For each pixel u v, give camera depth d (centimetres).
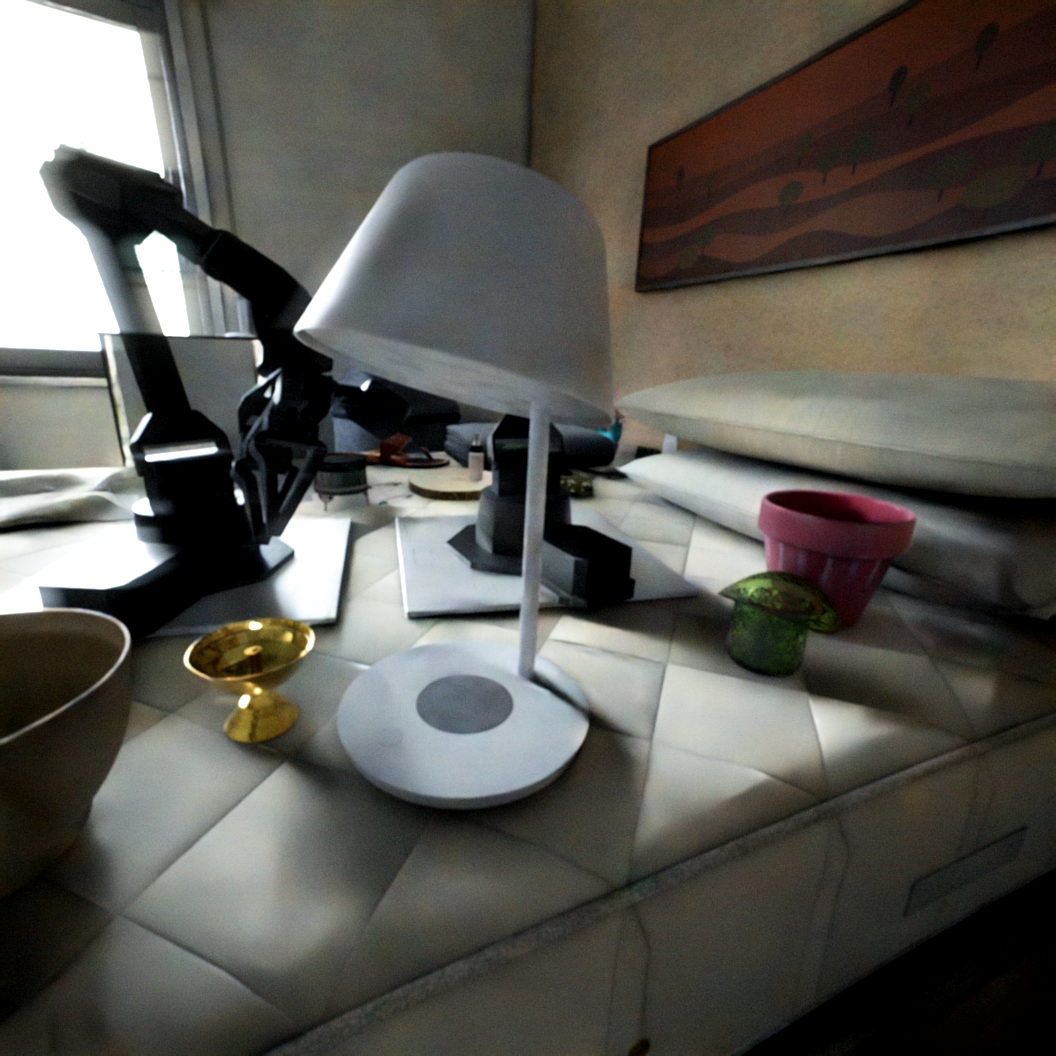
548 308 26.0
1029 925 52.4
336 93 200.0
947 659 52.7
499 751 36.2
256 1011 24.0
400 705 40.6
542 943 27.5
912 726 43.2
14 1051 22.5
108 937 26.3
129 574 51.2
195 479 63.7
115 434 202.3
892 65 101.6
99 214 59.8
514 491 72.3
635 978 30.6
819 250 115.9
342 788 35.0
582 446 131.9
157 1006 23.8
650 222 162.9
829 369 119.0
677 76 152.0
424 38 206.3
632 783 36.1
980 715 45.3
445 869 29.8
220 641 41.3
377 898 28.1
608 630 56.3
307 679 46.5
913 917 44.1
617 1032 31.4
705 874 32.1
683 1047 34.9
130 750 37.9
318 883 28.8
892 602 64.7
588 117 191.3
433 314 24.3
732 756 38.9
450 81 213.5
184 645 51.2
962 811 42.2
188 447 150.0
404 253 25.5
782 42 123.3
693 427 85.9
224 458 66.1
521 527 69.4
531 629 43.4
